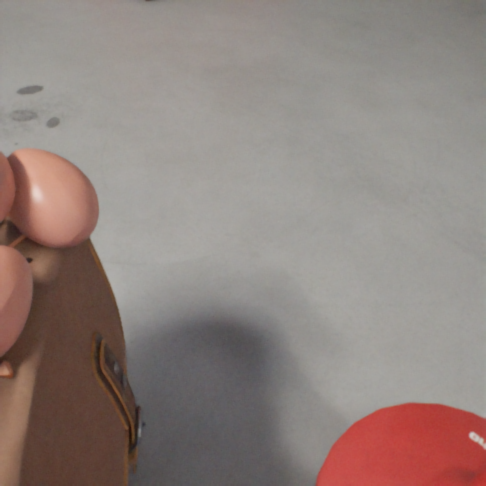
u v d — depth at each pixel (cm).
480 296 83.2
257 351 73.1
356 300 80.7
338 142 109.1
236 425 65.5
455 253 89.4
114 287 78.8
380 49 140.0
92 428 40.2
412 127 115.2
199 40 135.4
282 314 77.8
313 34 143.0
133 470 56.4
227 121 111.2
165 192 94.3
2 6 140.1
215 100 116.4
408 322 78.6
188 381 69.2
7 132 102.7
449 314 80.2
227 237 87.8
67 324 39.7
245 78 124.0
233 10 149.6
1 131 102.8
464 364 74.2
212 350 72.7
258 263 84.4
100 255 82.9
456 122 118.0
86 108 110.4
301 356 73.1
